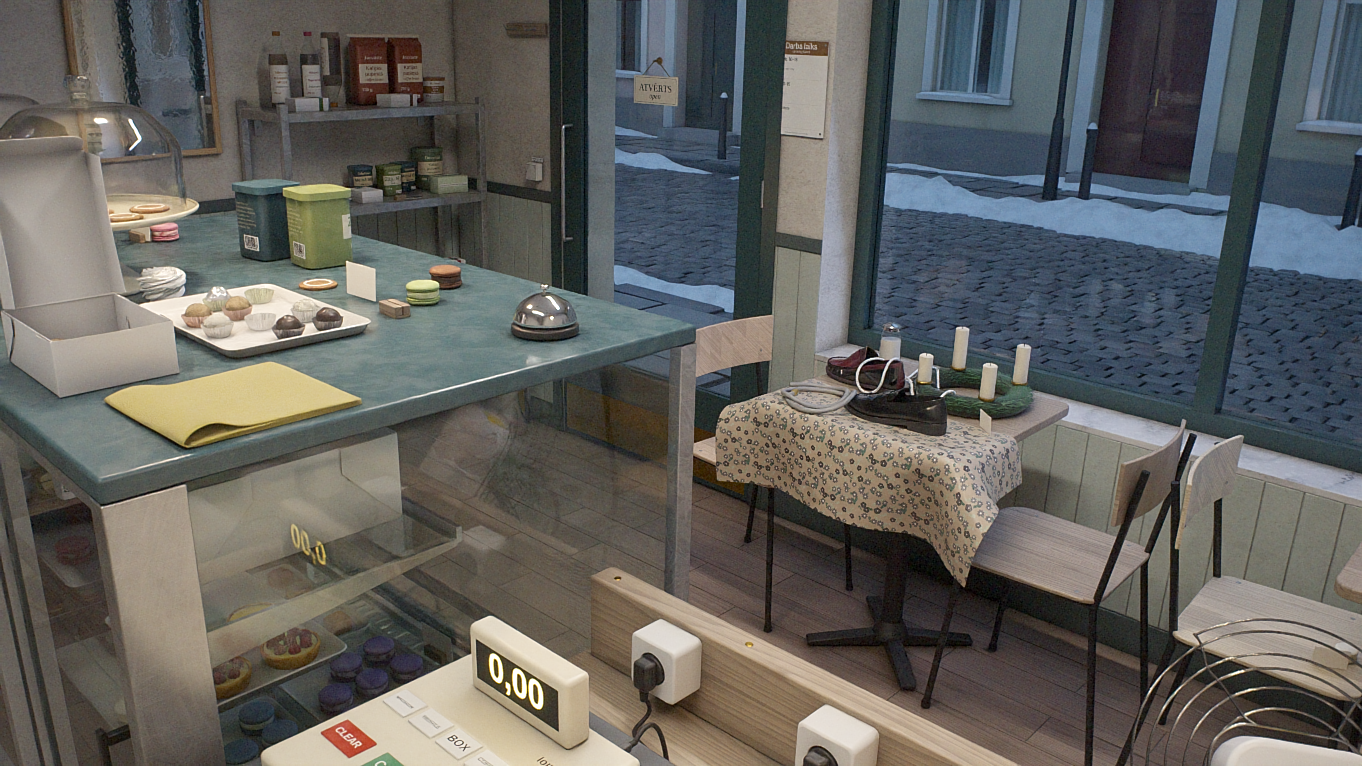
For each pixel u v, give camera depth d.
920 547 3.487
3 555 1.393
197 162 3.940
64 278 1.210
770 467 2.848
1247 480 2.732
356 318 1.350
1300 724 2.743
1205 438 2.932
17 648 1.447
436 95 4.435
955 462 2.458
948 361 3.489
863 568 3.529
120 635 0.936
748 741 1.207
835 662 2.995
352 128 4.368
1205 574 2.861
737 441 2.872
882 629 3.043
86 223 1.223
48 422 1.009
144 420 1.002
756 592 3.362
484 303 1.483
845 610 3.269
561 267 4.428
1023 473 3.177
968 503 2.419
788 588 3.391
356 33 4.280
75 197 1.212
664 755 1.077
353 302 1.472
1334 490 2.602
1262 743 1.172
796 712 1.144
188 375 1.154
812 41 3.355
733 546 3.663
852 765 1.044
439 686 1.091
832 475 2.666
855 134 3.498
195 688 0.997
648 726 1.050
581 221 4.294
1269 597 2.452
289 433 1.009
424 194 4.407
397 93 4.244
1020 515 2.857
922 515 2.561
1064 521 2.827
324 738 1.004
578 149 4.211
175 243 1.838
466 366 1.208
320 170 4.310
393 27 4.393
